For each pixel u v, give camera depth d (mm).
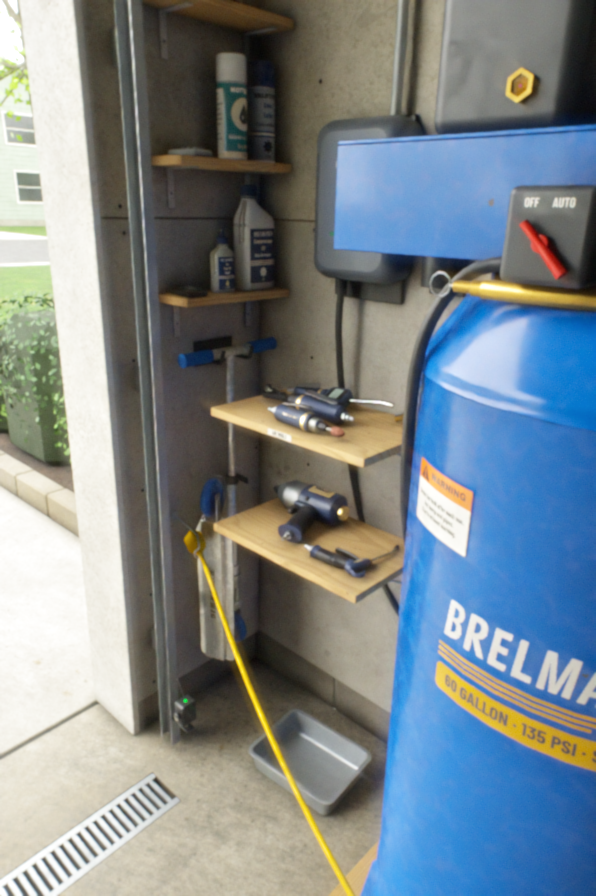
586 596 646
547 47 681
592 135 635
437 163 749
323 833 1520
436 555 783
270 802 1593
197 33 1385
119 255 1381
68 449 3053
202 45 1401
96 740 1763
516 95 707
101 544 1641
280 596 1942
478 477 697
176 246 1477
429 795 869
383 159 796
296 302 1618
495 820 785
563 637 670
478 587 726
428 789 869
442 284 1255
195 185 1473
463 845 831
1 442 3674
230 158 1430
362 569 1323
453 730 803
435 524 775
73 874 1421
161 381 1408
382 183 804
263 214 1533
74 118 1279
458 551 740
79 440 1590
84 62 1234
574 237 590
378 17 1293
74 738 1768
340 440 1237
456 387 709
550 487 636
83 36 1222
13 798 1594
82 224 1350
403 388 1458
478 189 723
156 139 1377
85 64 1236
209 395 1659
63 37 1240
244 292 1534
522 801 754
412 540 857
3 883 1402
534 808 748
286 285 1628
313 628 1872
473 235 739
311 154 1481
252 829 1525
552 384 621
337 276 1407
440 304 749
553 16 671
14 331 3297
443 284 1256
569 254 597
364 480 1603
